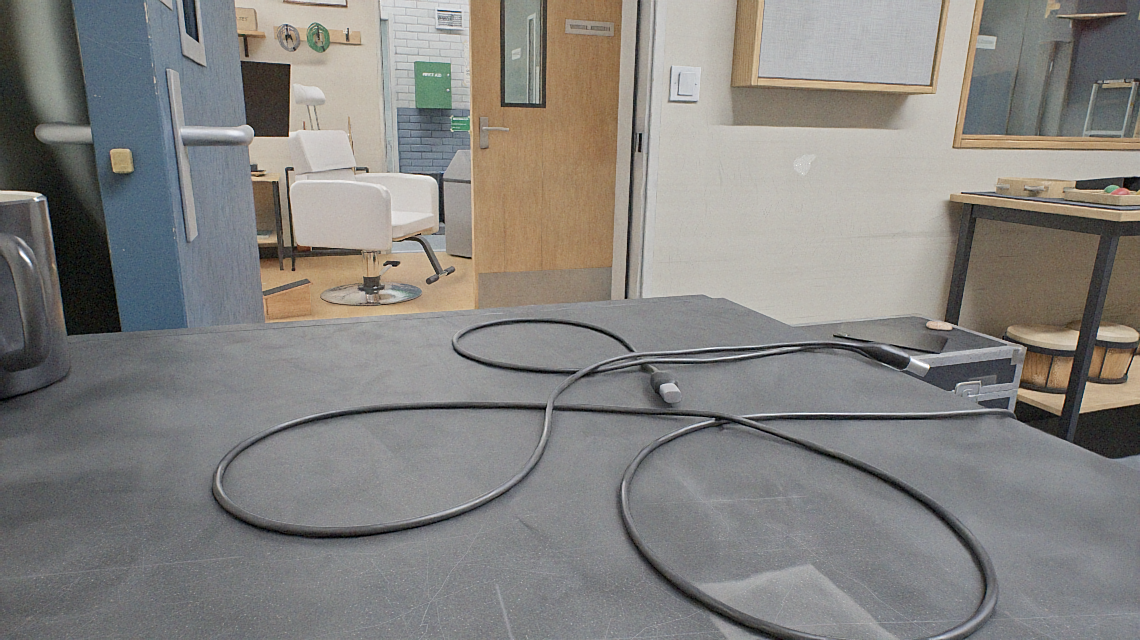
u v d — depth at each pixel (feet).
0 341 1.119
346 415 1.118
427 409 1.148
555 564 0.748
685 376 1.327
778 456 1.008
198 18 2.902
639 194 6.304
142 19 1.941
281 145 17.665
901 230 7.356
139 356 1.374
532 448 1.017
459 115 25.129
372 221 12.883
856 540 0.804
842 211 7.041
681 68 6.054
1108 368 7.212
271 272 16.539
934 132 7.173
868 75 6.378
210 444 1.008
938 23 6.487
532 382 1.279
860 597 0.705
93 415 1.098
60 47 2.990
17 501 0.848
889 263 7.415
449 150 25.325
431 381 1.274
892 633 0.655
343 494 0.880
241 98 4.801
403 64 24.078
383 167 18.573
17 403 1.137
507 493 0.891
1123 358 7.184
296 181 13.391
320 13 17.209
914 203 7.322
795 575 0.738
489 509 0.853
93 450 0.982
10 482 0.892
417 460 0.973
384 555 0.757
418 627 0.650
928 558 0.772
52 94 2.851
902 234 7.374
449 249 19.105
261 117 10.587
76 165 3.083
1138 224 6.102
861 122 6.846
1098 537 0.820
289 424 1.063
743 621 0.657
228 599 0.683
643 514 0.849
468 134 25.408
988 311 8.087
